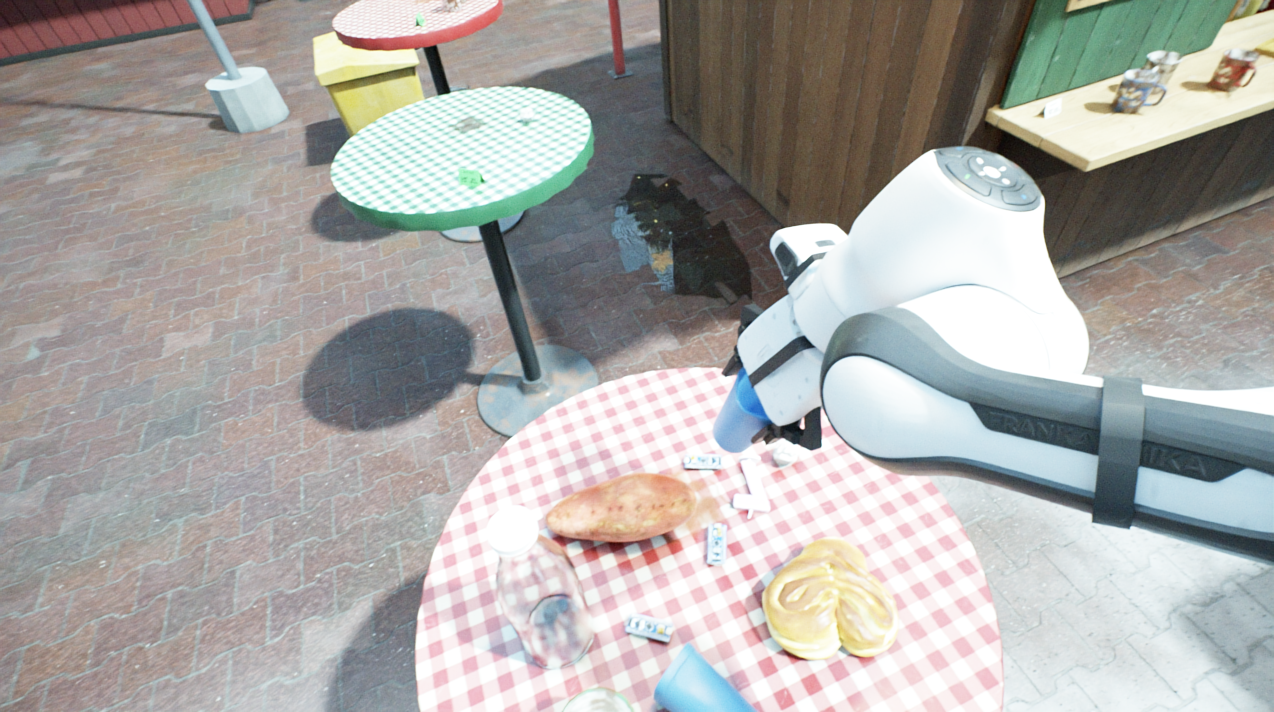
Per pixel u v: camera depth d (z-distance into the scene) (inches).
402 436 90.61
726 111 125.94
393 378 99.19
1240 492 9.30
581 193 134.62
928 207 14.93
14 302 122.13
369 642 69.82
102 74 215.09
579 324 104.81
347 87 138.45
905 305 14.75
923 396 12.76
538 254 119.92
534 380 91.45
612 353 99.35
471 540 32.56
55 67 224.34
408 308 111.36
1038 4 61.78
